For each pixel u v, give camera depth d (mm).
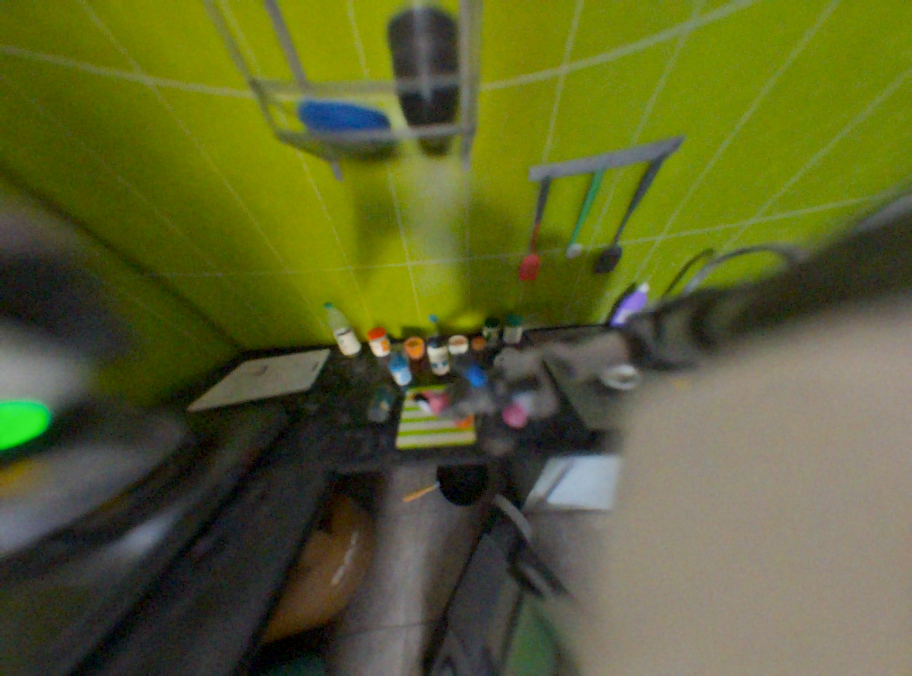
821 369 72
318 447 579
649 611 54
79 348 150
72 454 180
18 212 124
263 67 515
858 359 70
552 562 914
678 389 94
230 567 419
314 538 638
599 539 960
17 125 604
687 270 837
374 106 537
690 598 52
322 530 725
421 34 373
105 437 188
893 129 657
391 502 1117
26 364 108
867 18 552
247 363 921
